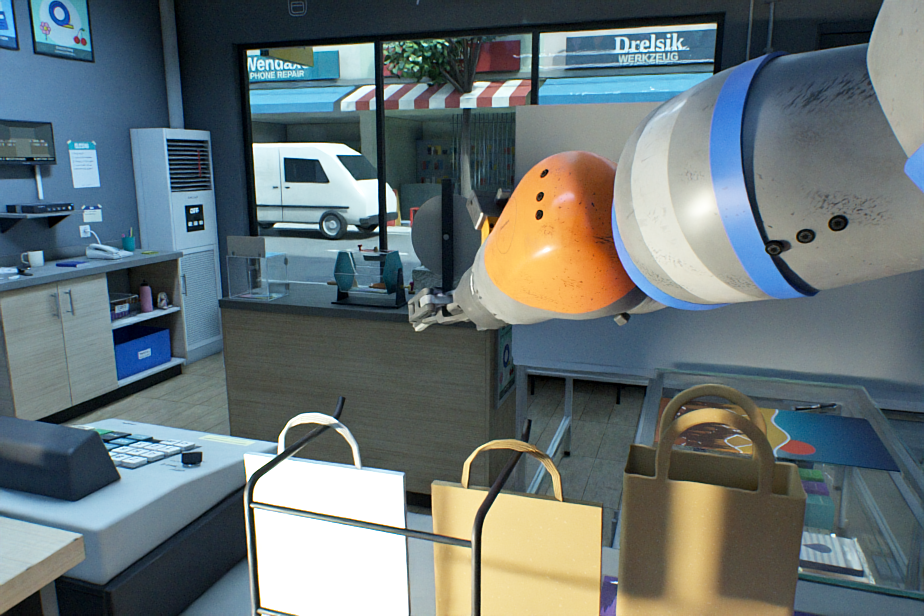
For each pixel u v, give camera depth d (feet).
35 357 12.430
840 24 12.792
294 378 10.195
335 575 2.331
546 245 1.697
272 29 16.512
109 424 4.144
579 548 2.011
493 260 1.985
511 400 10.456
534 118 7.297
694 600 2.810
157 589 2.981
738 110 1.118
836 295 6.726
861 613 3.148
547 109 7.237
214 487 3.381
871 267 1.124
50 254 14.317
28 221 13.868
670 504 2.762
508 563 2.099
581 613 2.056
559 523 2.014
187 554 3.151
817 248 1.109
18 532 2.416
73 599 2.818
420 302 2.453
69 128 14.627
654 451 3.062
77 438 2.977
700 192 1.158
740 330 7.072
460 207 9.254
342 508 2.260
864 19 12.657
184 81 17.588
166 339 15.886
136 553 2.916
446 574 2.181
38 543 2.346
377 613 2.309
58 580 2.824
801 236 1.101
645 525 2.814
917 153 0.669
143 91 16.496
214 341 18.073
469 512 2.105
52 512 2.844
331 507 2.274
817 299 6.787
